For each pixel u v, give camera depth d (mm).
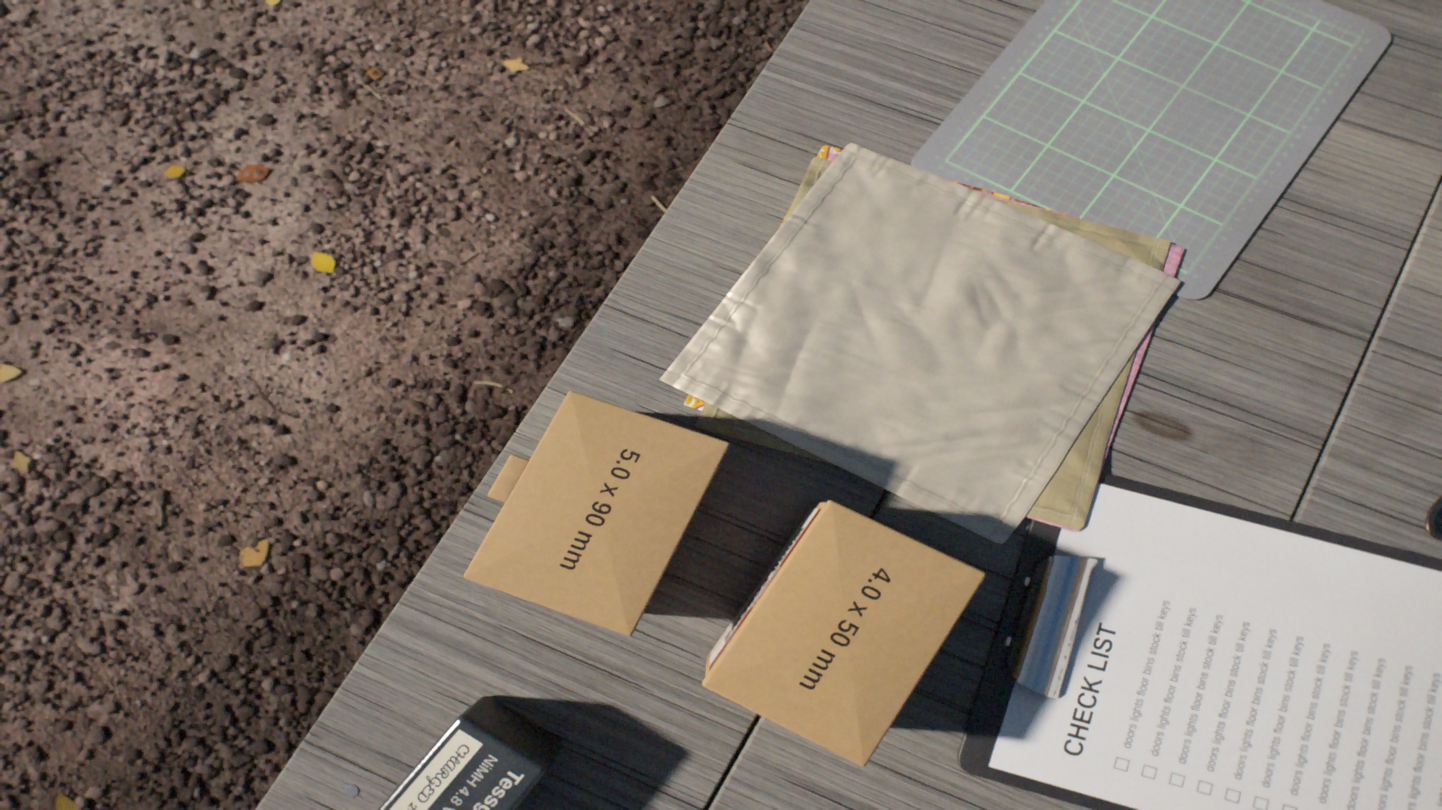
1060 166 490
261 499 1202
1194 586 427
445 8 1409
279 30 1402
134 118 1358
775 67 512
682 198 491
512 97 1364
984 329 463
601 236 1300
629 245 1295
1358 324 466
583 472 384
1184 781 403
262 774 1109
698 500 380
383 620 1157
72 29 1408
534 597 370
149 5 1418
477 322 1266
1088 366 457
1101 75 505
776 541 439
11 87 1380
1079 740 409
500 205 1315
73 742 1122
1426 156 491
